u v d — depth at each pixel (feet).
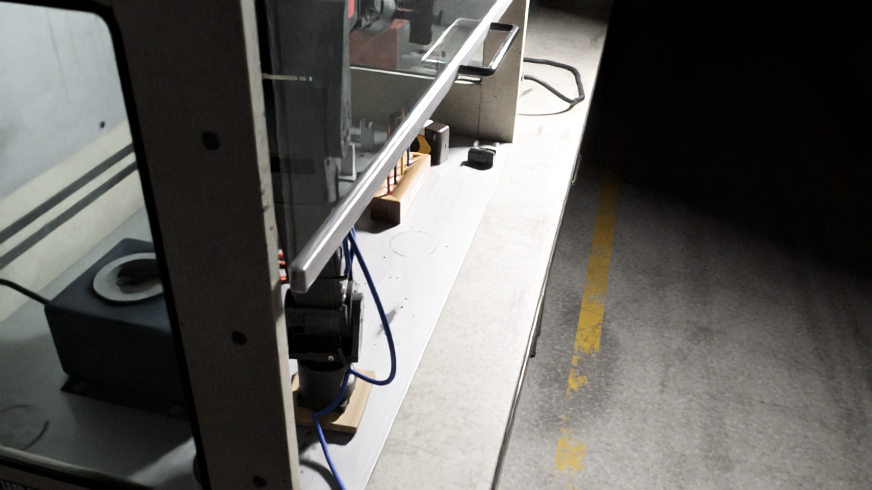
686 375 7.188
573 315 7.908
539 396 6.869
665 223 9.604
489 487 2.408
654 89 13.673
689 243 9.217
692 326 7.831
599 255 8.908
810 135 12.180
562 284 8.376
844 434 6.621
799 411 6.840
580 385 7.013
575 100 5.114
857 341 7.731
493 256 3.538
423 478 2.425
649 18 17.640
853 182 10.806
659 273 8.637
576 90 5.417
